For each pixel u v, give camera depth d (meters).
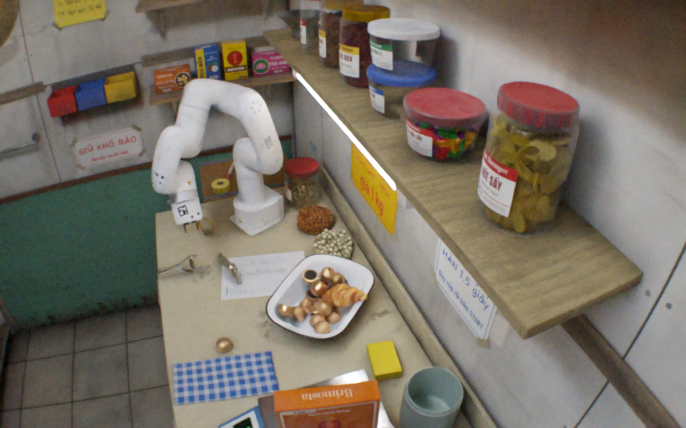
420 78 0.694
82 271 1.933
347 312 1.137
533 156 0.443
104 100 1.486
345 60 0.838
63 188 1.689
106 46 1.474
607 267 0.451
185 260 1.220
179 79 1.537
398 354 1.039
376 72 0.715
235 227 1.427
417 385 0.894
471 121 0.579
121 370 1.843
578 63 0.475
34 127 1.504
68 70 1.455
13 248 1.714
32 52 1.350
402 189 0.592
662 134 0.386
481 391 0.856
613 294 0.432
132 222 1.912
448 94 0.642
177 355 1.012
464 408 0.897
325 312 1.084
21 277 1.804
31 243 1.745
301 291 1.180
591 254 0.470
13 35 1.277
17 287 1.819
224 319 1.116
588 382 0.552
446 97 0.632
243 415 0.827
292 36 1.205
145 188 1.853
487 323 0.792
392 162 0.627
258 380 0.967
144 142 1.747
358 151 1.253
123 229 1.911
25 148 1.529
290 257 1.315
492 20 0.604
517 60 0.578
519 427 0.737
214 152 1.885
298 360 1.021
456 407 0.795
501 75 0.620
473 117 0.578
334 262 1.216
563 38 0.486
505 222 0.501
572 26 0.466
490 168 0.481
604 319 0.513
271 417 0.793
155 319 2.116
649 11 0.357
